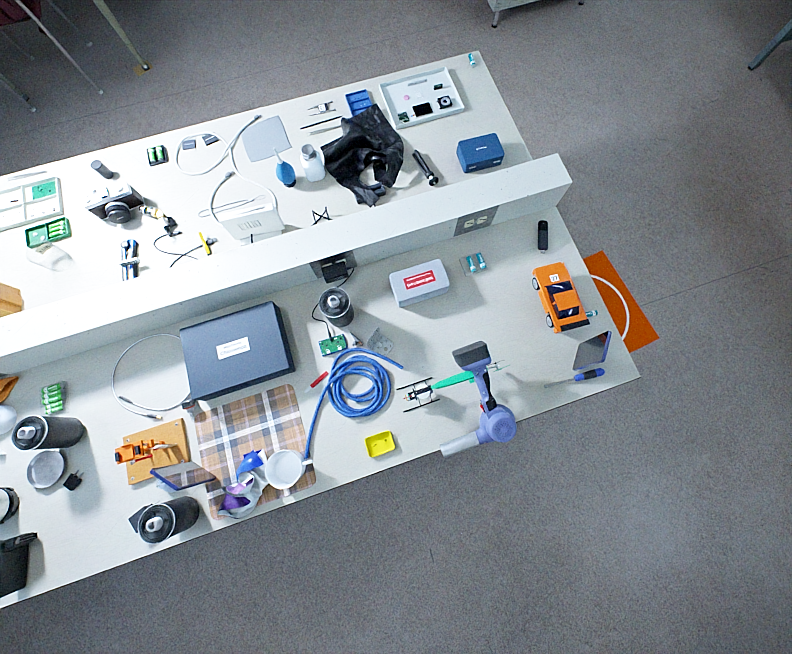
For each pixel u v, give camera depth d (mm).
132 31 2391
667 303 1913
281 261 1017
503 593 1569
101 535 945
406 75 1341
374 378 1052
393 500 1663
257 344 1010
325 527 1634
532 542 1621
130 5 2451
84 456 995
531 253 1156
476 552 1610
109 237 1167
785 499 1669
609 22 2423
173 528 842
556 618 1546
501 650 1516
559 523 1641
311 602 1559
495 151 1201
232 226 1089
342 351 1073
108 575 1583
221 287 997
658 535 1629
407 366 1062
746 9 2456
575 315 1041
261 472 975
